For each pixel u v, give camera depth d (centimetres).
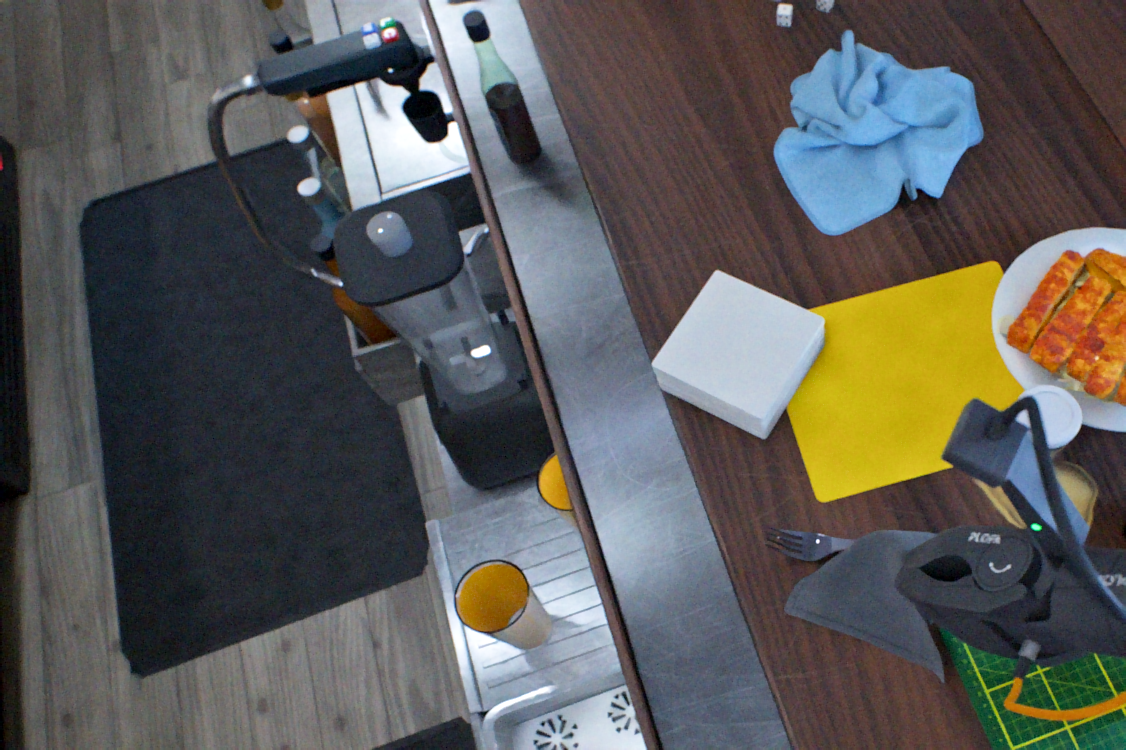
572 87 94.5
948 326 80.5
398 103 138.0
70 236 231.6
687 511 78.6
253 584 191.7
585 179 90.3
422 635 185.5
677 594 75.8
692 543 77.4
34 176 240.2
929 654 68.6
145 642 188.2
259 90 100.8
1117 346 73.7
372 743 177.8
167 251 227.3
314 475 200.7
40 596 194.1
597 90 94.1
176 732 181.1
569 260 89.5
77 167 240.5
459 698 180.1
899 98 86.8
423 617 187.0
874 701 68.7
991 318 80.5
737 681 72.7
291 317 217.1
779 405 76.7
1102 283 77.2
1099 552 48.5
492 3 104.0
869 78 86.1
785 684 69.6
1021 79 91.1
